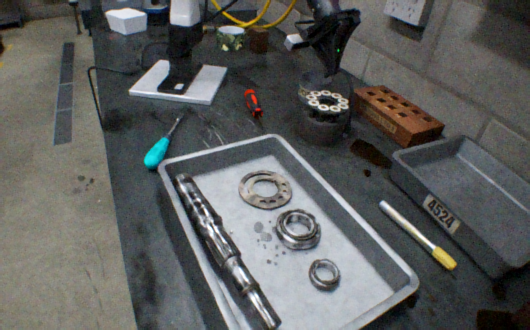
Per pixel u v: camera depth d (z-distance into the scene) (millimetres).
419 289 409
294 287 399
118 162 566
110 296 1259
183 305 372
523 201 542
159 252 427
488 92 619
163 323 352
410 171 529
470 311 384
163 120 686
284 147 561
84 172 1826
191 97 746
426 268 436
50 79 2749
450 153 655
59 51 3296
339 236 468
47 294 1228
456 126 709
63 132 2129
